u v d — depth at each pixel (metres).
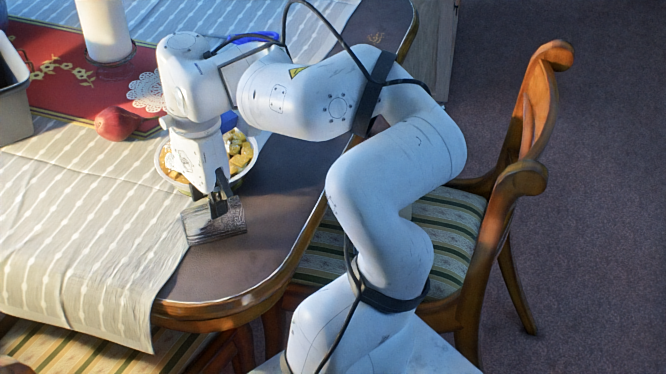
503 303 2.428
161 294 1.463
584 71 3.189
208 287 1.471
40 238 1.560
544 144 1.617
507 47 3.311
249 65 1.238
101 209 1.612
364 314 1.063
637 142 2.899
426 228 1.973
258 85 1.073
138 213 1.602
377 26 2.025
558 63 1.802
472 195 2.064
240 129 1.401
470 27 3.415
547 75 1.765
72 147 1.742
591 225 2.632
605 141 2.907
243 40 1.978
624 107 3.033
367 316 1.064
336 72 1.017
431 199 2.039
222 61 1.231
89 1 1.757
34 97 1.862
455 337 1.855
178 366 1.746
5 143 1.743
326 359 1.052
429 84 2.983
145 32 2.031
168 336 1.776
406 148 0.979
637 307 2.405
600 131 2.944
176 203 1.618
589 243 2.580
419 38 2.872
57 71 1.928
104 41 1.818
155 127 1.778
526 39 3.346
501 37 3.360
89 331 1.536
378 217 0.948
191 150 1.358
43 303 1.529
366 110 1.019
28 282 1.518
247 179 1.661
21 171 1.694
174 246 1.539
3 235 1.566
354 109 1.023
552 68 1.814
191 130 1.331
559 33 3.369
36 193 1.648
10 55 1.743
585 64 3.220
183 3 2.118
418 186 0.985
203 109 1.211
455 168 1.013
